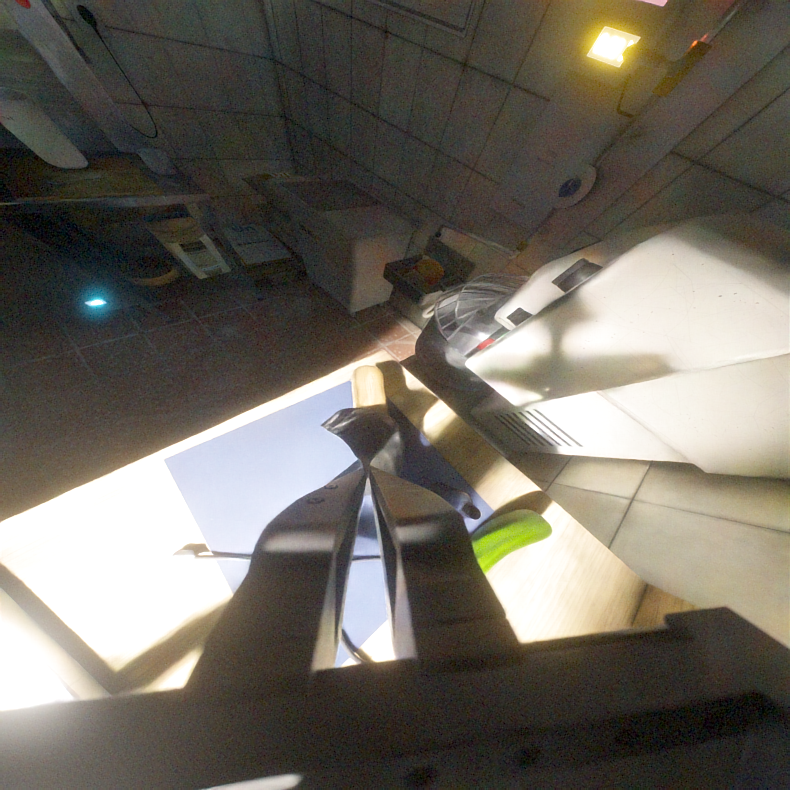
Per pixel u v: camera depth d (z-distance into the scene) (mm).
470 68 614
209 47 917
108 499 251
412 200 1001
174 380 1121
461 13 561
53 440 910
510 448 845
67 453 897
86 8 726
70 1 715
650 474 486
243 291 1498
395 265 1092
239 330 1340
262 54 999
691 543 341
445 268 1107
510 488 345
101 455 915
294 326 1434
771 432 284
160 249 1202
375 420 225
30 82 687
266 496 278
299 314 1492
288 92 1091
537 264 815
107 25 778
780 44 354
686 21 390
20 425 914
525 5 493
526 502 339
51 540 227
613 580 308
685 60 380
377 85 800
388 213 1061
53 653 190
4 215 659
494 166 717
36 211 669
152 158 794
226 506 265
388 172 994
